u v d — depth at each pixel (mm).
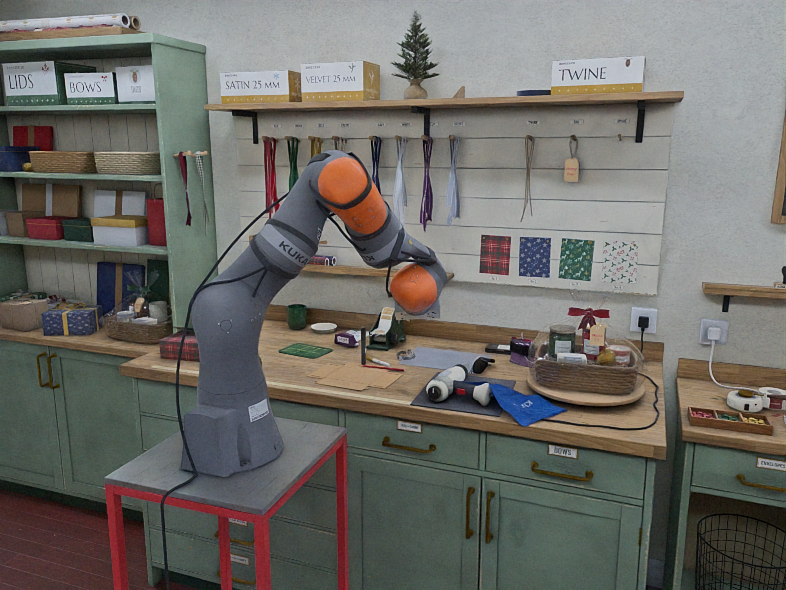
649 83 2232
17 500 3189
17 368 3020
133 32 2711
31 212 3102
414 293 1740
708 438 1913
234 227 2945
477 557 2019
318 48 2632
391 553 2139
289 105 2508
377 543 2151
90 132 3109
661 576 2546
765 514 2353
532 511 1931
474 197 2524
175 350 2392
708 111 2187
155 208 2817
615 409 1950
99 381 2855
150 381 2356
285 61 2695
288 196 1596
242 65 2769
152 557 2528
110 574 2636
